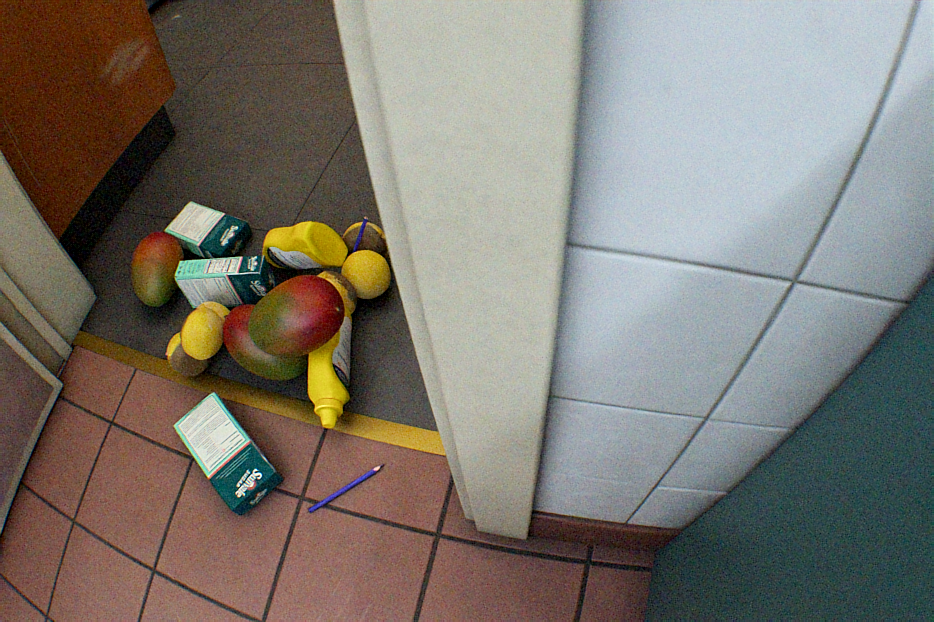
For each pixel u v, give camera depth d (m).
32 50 0.714
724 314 0.262
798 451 0.314
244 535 0.685
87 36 0.856
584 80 0.181
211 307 0.833
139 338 0.888
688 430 0.370
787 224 0.208
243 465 0.710
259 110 1.289
